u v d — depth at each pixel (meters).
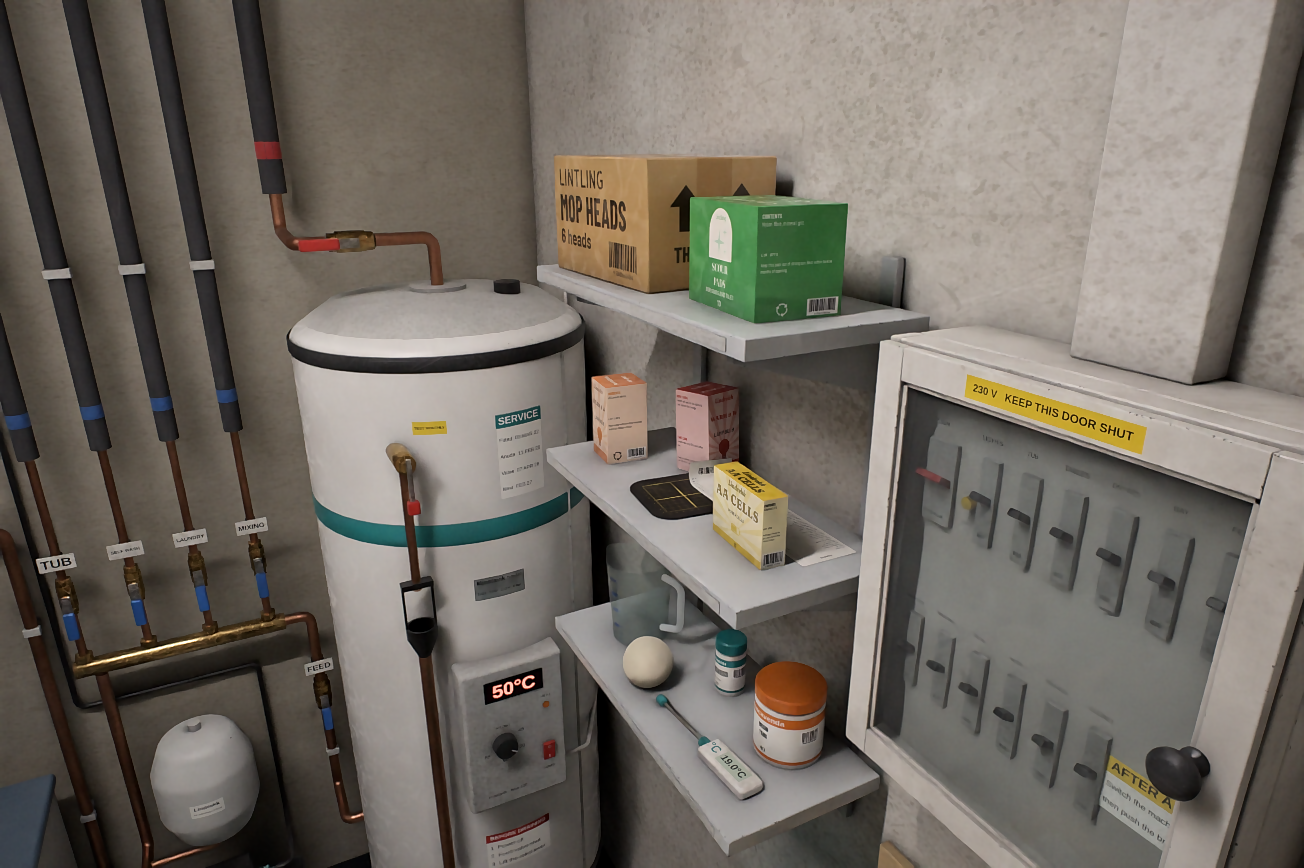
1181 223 0.580
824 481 1.068
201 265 1.498
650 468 1.204
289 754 1.961
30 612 1.573
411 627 1.409
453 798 1.566
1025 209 0.742
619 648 1.299
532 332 1.372
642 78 1.319
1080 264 0.703
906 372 0.724
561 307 1.505
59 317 1.429
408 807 1.591
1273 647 0.492
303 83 1.566
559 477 1.477
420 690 1.486
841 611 1.081
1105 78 0.658
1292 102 0.550
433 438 1.324
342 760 2.031
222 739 1.689
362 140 1.642
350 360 1.287
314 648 1.825
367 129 1.641
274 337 1.675
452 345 1.296
